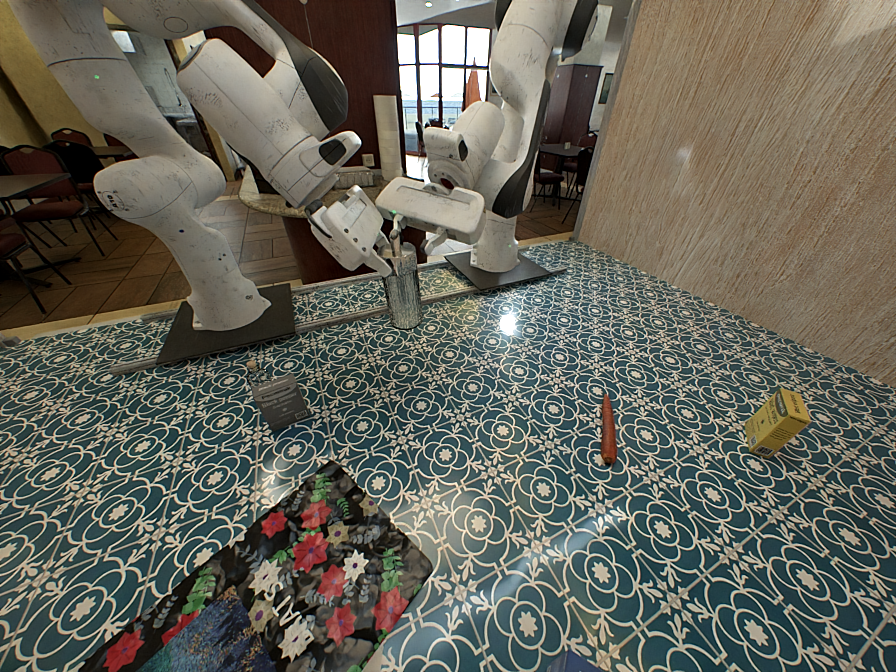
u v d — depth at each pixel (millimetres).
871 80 637
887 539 460
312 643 362
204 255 703
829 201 724
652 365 755
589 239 1366
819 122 709
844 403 667
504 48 577
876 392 694
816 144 721
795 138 748
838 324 759
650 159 1055
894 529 471
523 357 772
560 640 368
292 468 533
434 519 471
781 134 767
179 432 587
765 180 813
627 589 407
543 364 752
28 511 474
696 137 924
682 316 930
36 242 3453
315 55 421
